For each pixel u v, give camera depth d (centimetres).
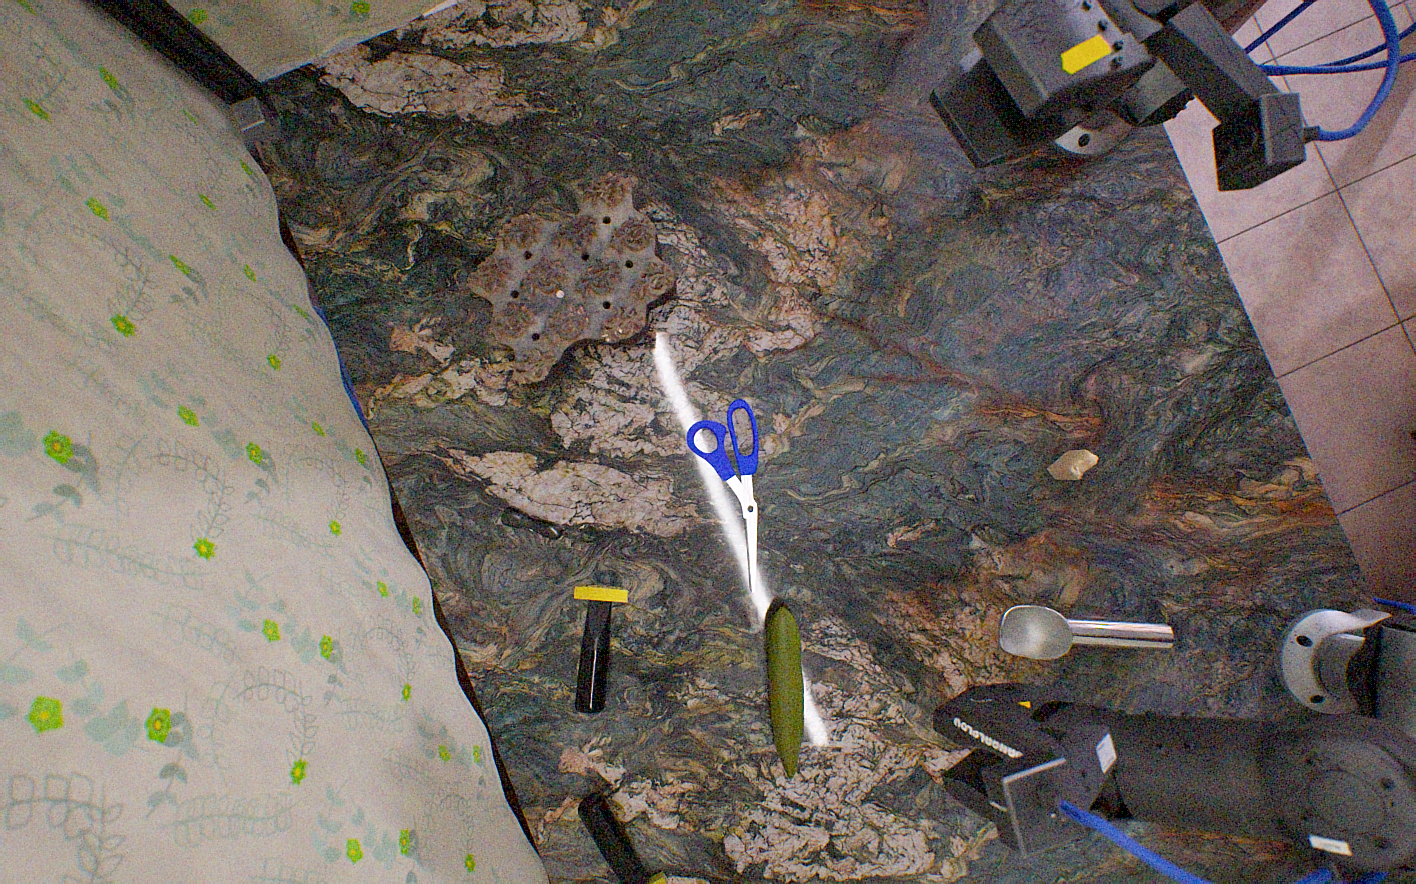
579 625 72.3
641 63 74.4
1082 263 73.9
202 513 46.0
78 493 37.4
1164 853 71.8
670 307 73.5
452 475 72.7
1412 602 152.6
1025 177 74.2
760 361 73.3
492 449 72.9
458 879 57.7
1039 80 39.3
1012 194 74.1
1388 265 155.2
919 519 72.8
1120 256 73.9
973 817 71.8
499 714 71.9
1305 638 71.4
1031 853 37.4
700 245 73.7
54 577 34.9
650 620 72.3
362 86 74.1
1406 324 154.8
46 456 36.3
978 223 74.0
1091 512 73.0
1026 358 73.5
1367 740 35.5
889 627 72.4
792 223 73.9
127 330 46.1
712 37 74.5
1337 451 153.7
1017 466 73.1
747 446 73.0
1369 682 66.0
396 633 63.5
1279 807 37.3
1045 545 72.8
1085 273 73.8
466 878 58.8
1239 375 73.5
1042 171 74.2
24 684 30.8
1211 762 40.2
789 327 73.5
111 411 41.3
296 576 52.7
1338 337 154.6
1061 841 37.8
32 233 41.0
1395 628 63.4
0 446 34.1
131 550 39.9
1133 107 64.7
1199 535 72.9
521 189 73.8
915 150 74.2
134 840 32.8
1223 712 72.3
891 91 74.4
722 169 74.0
